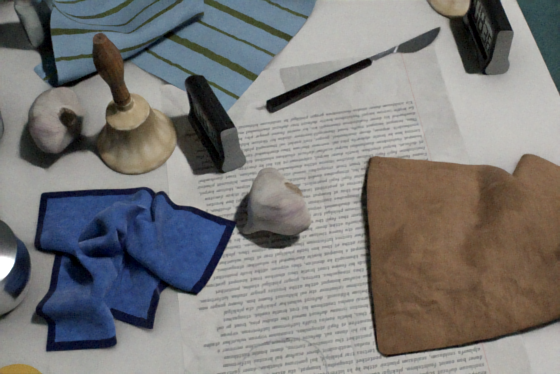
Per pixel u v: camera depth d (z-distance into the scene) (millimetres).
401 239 784
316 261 803
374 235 798
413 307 751
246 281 797
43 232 826
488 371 739
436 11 955
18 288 763
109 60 761
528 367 738
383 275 773
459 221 777
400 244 782
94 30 923
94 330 767
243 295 789
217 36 949
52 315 773
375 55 921
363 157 861
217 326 775
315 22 958
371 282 789
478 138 866
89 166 874
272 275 798
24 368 575
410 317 749
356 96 901
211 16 970
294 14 964
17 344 776
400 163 837
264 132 883
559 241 733
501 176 789
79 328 774
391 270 771
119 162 862
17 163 881
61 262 815
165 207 827
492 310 739
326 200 837
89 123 902
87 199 850
